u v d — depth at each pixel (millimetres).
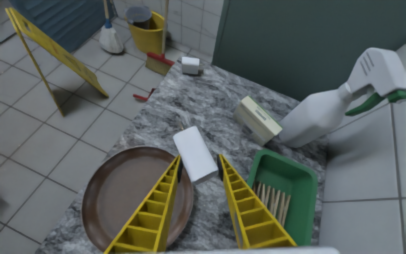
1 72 1378
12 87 1336
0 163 1105
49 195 1064
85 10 1499
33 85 1364
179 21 1557
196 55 1718
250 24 460
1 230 965
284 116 480
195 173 146
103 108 1354
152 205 103
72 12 1421
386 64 232
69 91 1380
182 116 442
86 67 1368
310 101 347
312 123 341
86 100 1365
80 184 1110
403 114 306
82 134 1248
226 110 466
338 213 346
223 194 373
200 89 485
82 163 1165
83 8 1483
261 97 499
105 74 1491
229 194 115
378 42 382
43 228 992
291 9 396
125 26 1769
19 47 1501
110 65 1538
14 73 1389
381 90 235
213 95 481
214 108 464
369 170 322
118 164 363
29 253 939
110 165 354
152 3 1518
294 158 430
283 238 77
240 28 479
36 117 1259
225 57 580
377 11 342
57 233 310
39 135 1208
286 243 78
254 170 342
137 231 84
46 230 990
